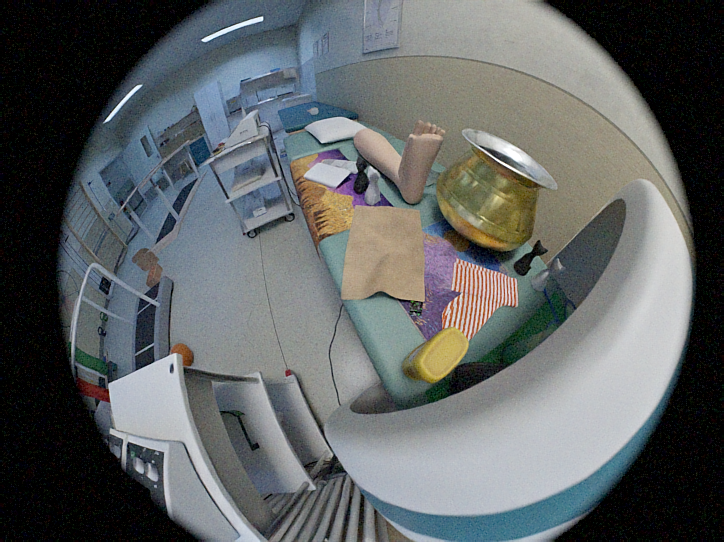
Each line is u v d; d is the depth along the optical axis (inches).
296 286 45.13
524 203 11.06
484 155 10.46
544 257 21.34
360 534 5.44
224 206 64.41
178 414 4.83
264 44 49.69
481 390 3.01
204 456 3.96
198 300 40.72
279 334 38.46
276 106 104.67
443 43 13.38
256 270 47.18
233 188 38.35
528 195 10.67
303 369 34.84
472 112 20.63
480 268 16.17
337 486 13.93
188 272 45.68
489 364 7.34
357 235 17.49
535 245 13.35
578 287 14.78
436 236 18.14
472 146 11.37
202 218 61.10
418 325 13.44
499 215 12.13
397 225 18.52
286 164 81.52
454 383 8.22
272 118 112.48
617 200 3.70
